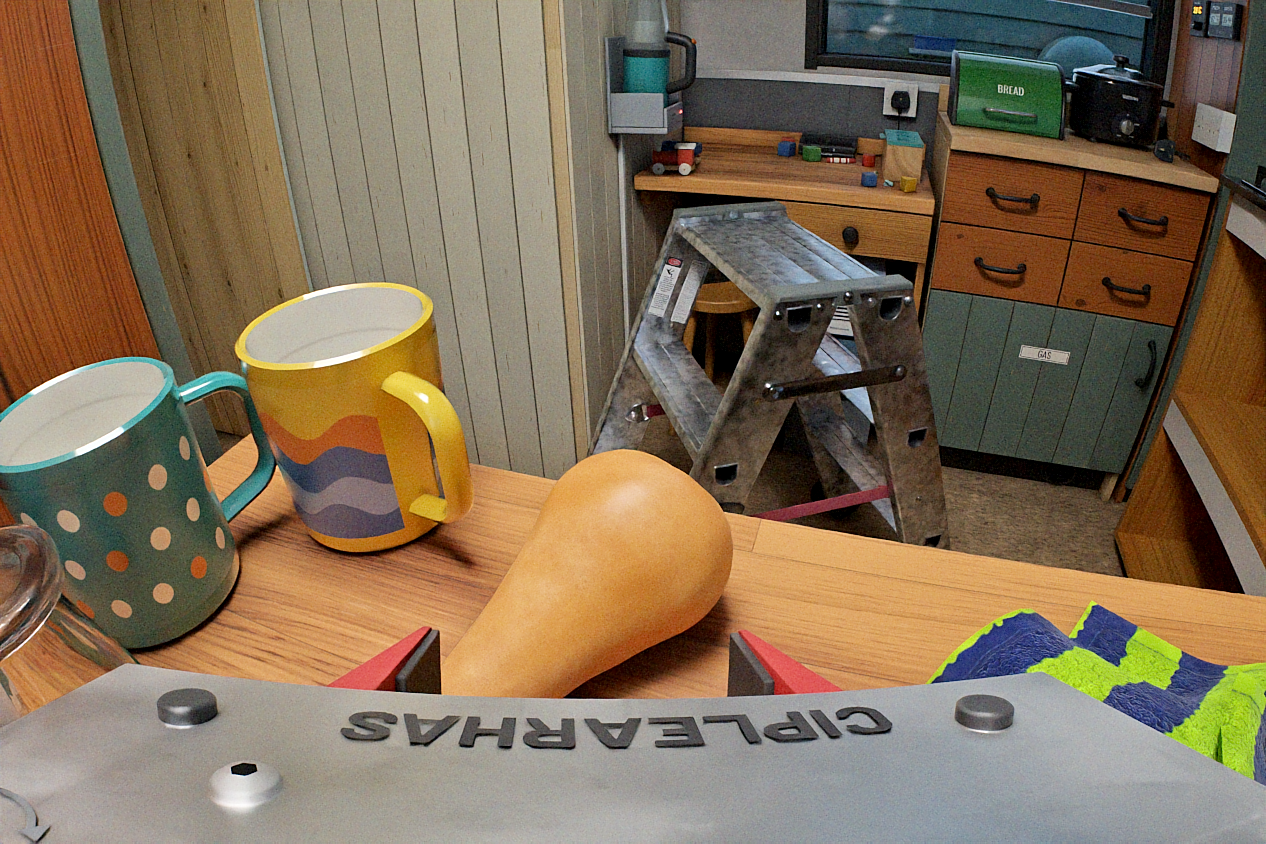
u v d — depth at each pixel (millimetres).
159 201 1659
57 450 246
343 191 1475
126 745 50
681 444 1942
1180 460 1267
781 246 1056
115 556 215
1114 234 1287
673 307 1254
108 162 284
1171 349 1373
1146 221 1208
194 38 1354
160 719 56
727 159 1705
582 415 1569
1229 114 1058
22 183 241
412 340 258
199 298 1793
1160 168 1162
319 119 1397
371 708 66
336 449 257
